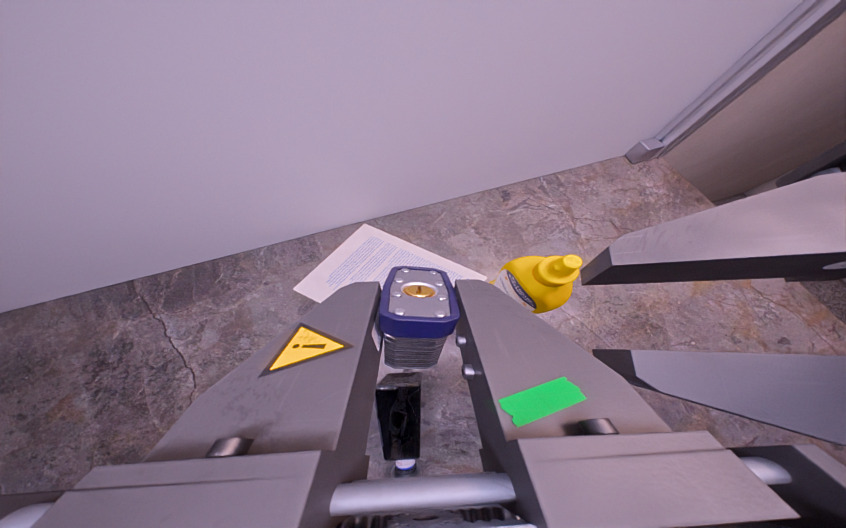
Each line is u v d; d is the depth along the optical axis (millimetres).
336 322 67
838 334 369
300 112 217
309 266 384
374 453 305
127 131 191
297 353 56
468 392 331
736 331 367
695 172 864
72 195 225
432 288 92
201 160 231
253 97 196
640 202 439
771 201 64
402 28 183
